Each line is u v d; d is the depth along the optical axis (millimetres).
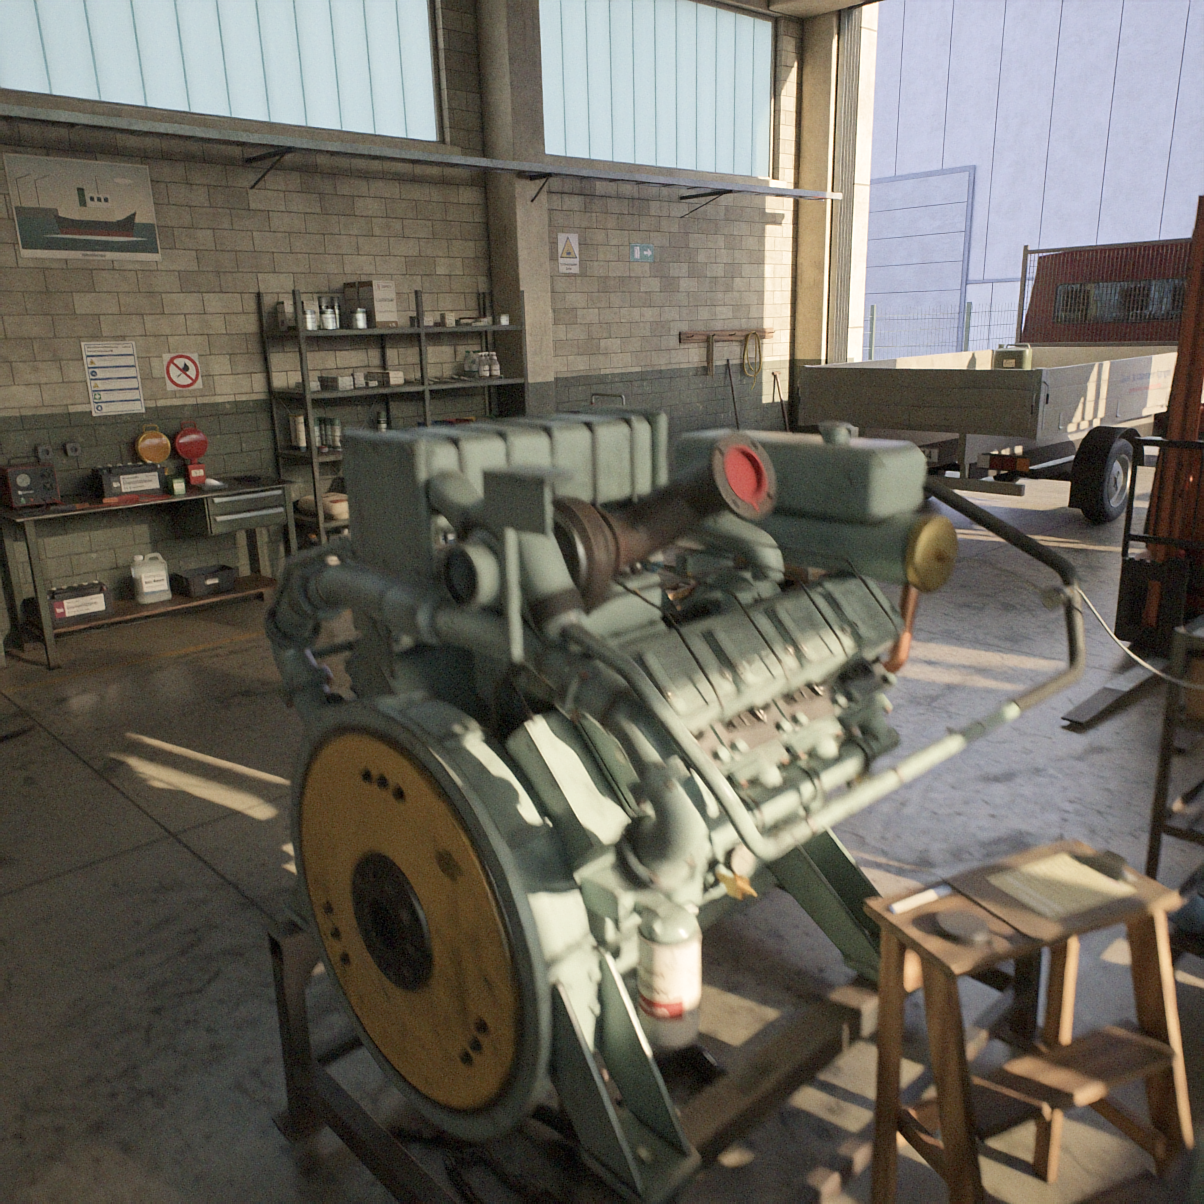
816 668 1831
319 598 2031
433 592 1657
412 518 1762
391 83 7214
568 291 8476
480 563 1537
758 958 2991
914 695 4986
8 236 5737
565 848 1682
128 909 3344
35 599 6142
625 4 8492
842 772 1896
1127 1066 1868
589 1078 1606
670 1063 2556
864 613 1947
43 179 5800
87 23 5926
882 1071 1965
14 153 5690
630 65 8638
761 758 1797
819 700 1910
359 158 6634
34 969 3053
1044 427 7425
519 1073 1663
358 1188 2249
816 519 2337
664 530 1758
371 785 1834
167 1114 2477
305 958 2388
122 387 6259
